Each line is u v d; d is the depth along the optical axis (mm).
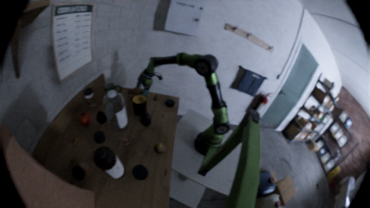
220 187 473
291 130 2017
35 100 136
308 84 1378
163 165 403
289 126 2224
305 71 1233
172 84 1574
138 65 1379
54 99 262
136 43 1121
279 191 706
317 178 1030
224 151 317
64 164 220
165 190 323
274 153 1656
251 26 992
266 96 1524
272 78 1424
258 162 128
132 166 360
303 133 1873
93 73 560
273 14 803
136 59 1278
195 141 660
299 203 696
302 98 1616
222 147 322
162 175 368
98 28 435
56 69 233
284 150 1761
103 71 675
